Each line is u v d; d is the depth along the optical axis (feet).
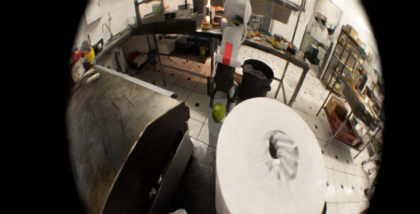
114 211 0.353
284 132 0.554
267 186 0.388
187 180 1.490
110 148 0.682
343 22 5.032
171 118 0.938
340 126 3.407
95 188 0.426
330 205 2.659
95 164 0.537
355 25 4.230
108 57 4.189
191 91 5.916
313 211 0.310
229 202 0.352
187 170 1.579
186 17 3.507
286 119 0.615
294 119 0.621
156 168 0.812
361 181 2.799
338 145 4.478
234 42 1.120
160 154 0.851
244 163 0.445
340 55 6.418
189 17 3.483
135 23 5.090
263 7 3.106
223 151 0.470
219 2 3.484
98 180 0.477
